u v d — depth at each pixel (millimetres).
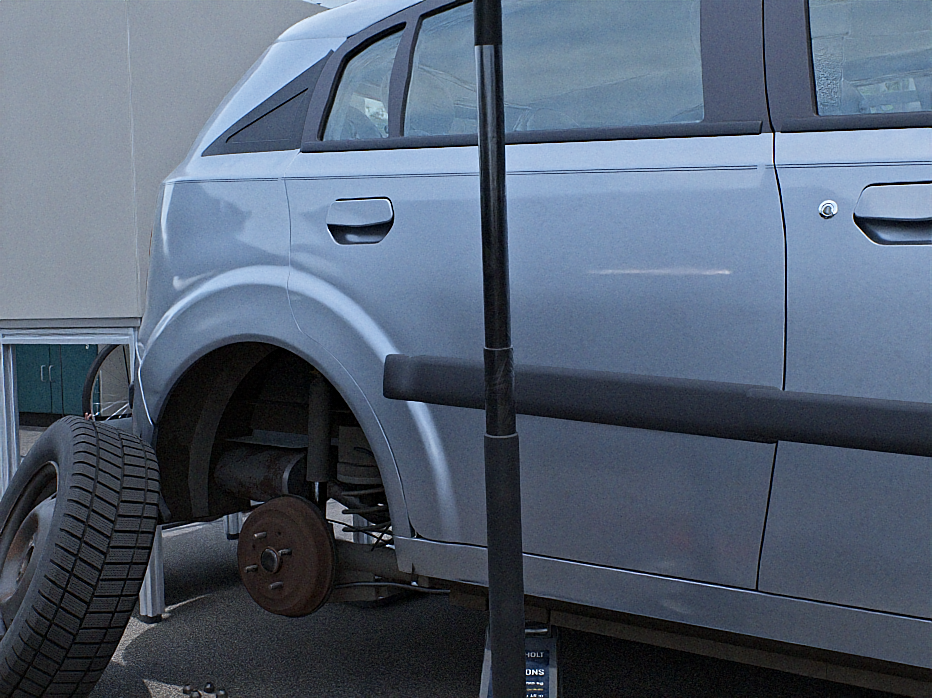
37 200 3135
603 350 1782
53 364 7775
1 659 2089
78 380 7634
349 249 2089
